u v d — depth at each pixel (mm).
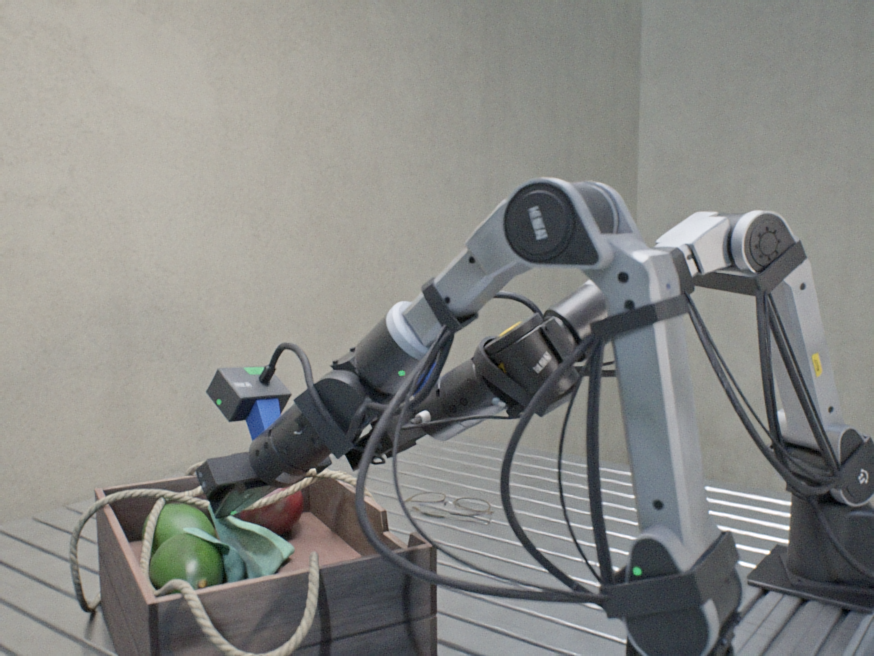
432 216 2530
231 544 862
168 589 725
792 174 3397
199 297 1851
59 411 1603
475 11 2642
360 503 596
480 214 2743
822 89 3304
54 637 918
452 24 2548
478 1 2652
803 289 868
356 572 764
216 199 1871
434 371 670
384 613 782
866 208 3258
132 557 774
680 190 3662
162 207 1759
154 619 684
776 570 969
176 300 1803
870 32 3190
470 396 788
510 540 1189
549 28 3029
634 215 3762
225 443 1939
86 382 1645
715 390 3663
